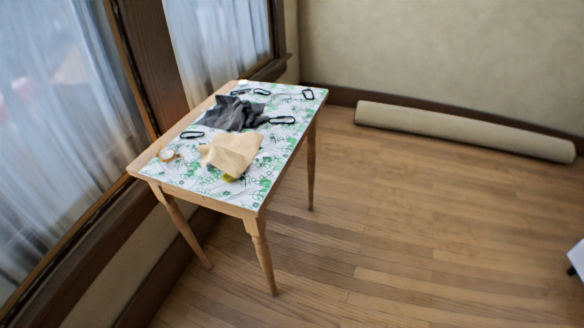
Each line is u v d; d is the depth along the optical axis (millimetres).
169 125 805
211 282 974
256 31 1286
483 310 784
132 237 740
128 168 603
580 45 1044
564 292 744
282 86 920
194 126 739
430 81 1662
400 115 1639
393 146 1616
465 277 907
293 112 769
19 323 361
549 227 1015
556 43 1122
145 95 713
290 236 1144
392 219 1181
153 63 680
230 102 801
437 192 1290
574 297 712
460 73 1538
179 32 797
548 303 732
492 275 890
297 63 1899
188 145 665
